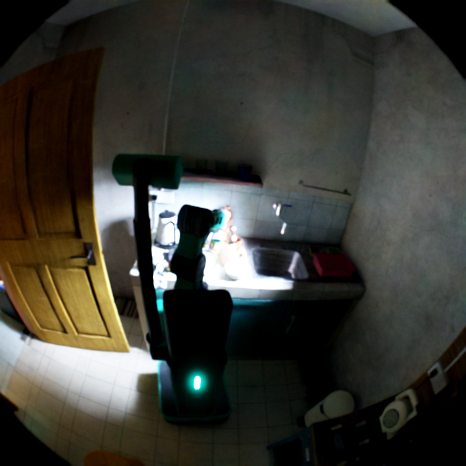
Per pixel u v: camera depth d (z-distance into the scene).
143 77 1.292
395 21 0.526
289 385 1.599
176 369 0.748
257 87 1.360
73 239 1.110
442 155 0.713
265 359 1.837
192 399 0.942
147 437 1.015
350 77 1.256
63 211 1.024
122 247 1.958
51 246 1.084
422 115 0.807
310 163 1.619
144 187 0.563
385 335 1.099
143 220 0.604
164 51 1.197
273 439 1.115
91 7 0.699
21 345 1.260
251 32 1.131
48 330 1.390
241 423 1.260
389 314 1.121
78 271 1.218
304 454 0.570
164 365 1.438
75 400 1.081
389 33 0.751
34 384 0.982
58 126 0.802
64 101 0.747
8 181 0.804
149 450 0.906
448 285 0.661
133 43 1.127
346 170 1.633
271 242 1.869
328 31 1.058
